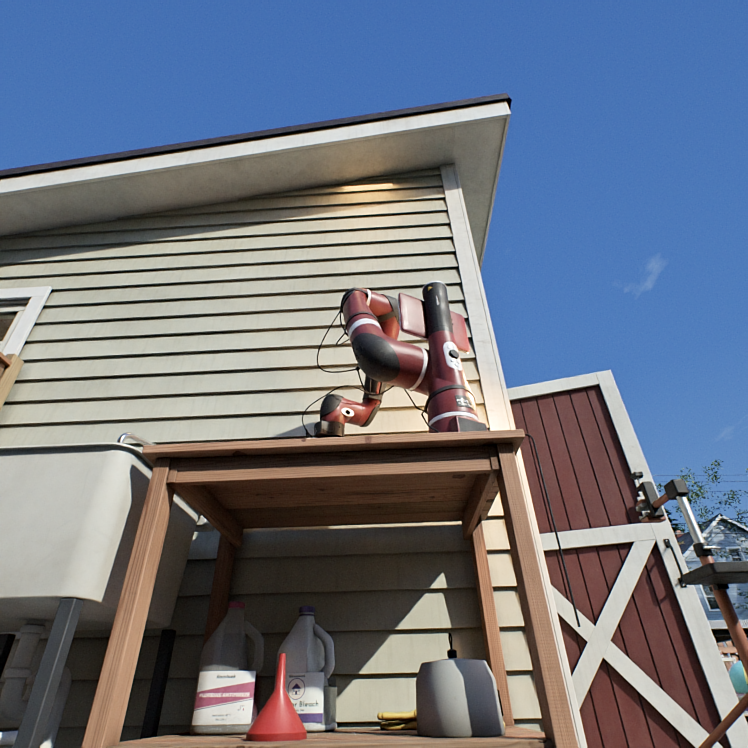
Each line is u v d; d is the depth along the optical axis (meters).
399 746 0.809
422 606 1.462
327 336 2.109
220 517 1.397
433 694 0.937
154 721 1.239
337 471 1.100
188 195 2.675
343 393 1.934
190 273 2.408
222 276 2.373
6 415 1.970
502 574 1.497
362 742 0.821
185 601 1.517
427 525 1.607
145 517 1.057
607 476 2.669
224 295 2.291
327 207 2.659
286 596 1.507
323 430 1.569
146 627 1.333
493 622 1.351
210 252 2.499
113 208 2.660
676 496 1.882
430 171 2.784
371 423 1.841
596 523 2.557
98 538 1.029
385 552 1.555
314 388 1.959
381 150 2.661
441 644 1.401
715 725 1.992
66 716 1.352
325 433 1.568
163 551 1.289
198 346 2.119
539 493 2.739
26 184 2.494
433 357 1.363
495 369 1.938
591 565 2.457
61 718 1.349
